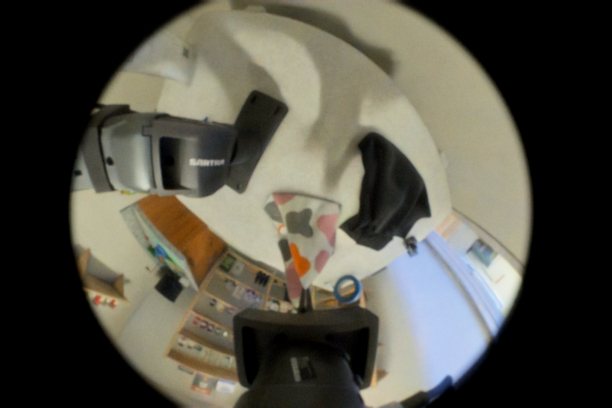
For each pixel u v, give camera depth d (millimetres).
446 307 331
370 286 1219
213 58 71
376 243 245
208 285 1247
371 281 1259
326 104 128
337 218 208
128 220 270
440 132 131
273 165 187
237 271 1560
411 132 121
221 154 72
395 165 146
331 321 50
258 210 238
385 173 147
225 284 1447
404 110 105
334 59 83
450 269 489
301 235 177
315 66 94
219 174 83
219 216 264
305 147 167
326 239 193
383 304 903
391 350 438
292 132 156
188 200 252
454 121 75
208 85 104
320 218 201
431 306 460
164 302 614
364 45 77
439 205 173
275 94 124
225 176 95
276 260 325
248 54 78
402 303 732
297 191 207
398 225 193
